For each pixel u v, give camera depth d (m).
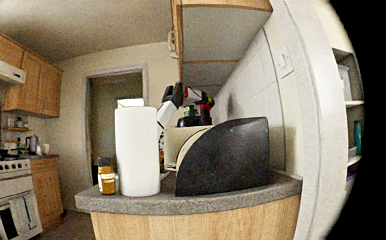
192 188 0.408
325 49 0.308
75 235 1.526
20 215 1.023
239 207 0.366
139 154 0.439
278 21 0.400
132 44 2.399
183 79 1.156
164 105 0.847
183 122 1.410
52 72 2.249
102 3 1.469
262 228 0.357
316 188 0.286
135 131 0.445
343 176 0.265
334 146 0.281
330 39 1.034
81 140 2.349
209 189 0.405
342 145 0.277
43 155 1.632
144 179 0.434
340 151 0.276
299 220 0.323
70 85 2.483
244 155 0.408
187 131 0.808
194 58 0.838
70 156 2.359
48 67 2.136
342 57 0.736
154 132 0.474
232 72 0.996
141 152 0.441
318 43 0.312
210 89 1.427
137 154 0.439
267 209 0.363
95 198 0.406
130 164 0.436
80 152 2.348
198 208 0.377
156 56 2.380
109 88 4.170
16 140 1.651
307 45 0.316
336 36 1.025
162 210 0.385
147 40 2.323
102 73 2.440
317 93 0.305
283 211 0.355
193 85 1.300
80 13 1.553
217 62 0.886
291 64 0.396
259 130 0.411
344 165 0.269
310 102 0.324
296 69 0.368
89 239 1.490
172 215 0.389
